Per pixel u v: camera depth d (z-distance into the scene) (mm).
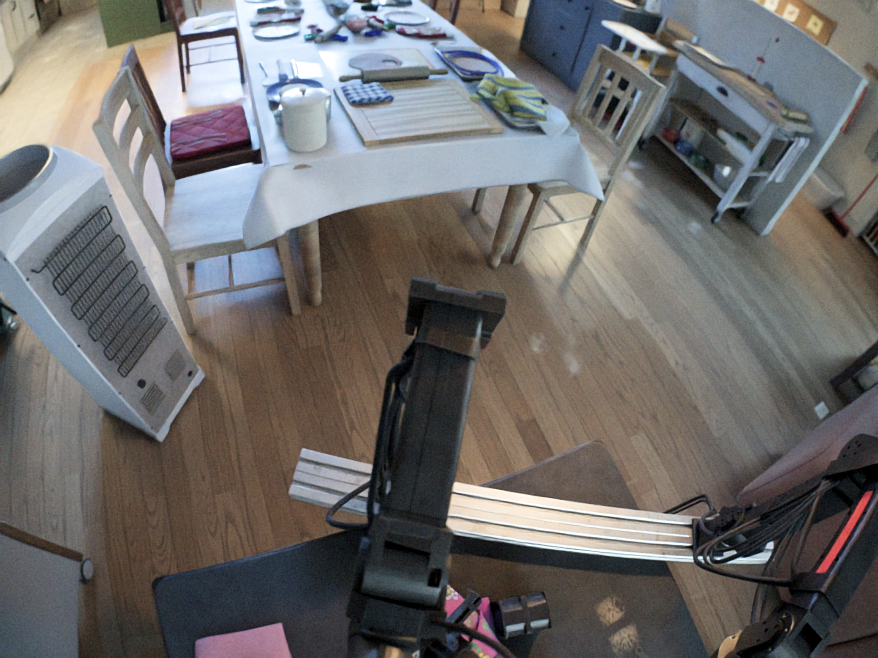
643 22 2691
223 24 2587
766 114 1902
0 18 2729
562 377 1767
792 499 460
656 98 1527
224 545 1275
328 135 1253
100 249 922
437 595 322
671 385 1800
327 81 1467
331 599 631
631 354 1871
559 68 3421
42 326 944
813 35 2583
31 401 1429
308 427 1540
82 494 1279
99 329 1003
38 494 1241
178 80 2945
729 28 2217
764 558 668
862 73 2281
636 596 665
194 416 1507
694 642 614
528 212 1860
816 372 1951
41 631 789
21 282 746
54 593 905
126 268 1034
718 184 2503
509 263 2095
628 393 1755
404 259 2036
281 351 1700
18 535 812
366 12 1999
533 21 3506
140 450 1405
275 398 1587
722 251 2401
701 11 2355
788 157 1983
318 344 1736
